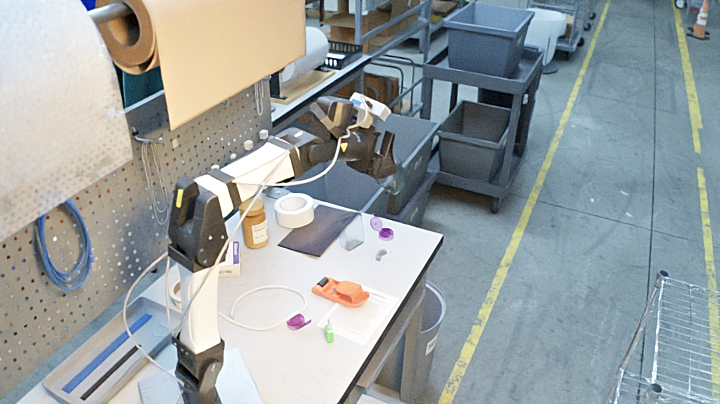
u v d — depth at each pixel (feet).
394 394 6.528
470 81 9.512
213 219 2.824
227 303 4.385
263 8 3.534
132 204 3.923
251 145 5.051
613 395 5.479
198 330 3.148
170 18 2.816
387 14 11.798
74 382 3.635
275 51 3.796
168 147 4.122
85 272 3.653
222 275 4.620
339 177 8.597
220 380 3.690
